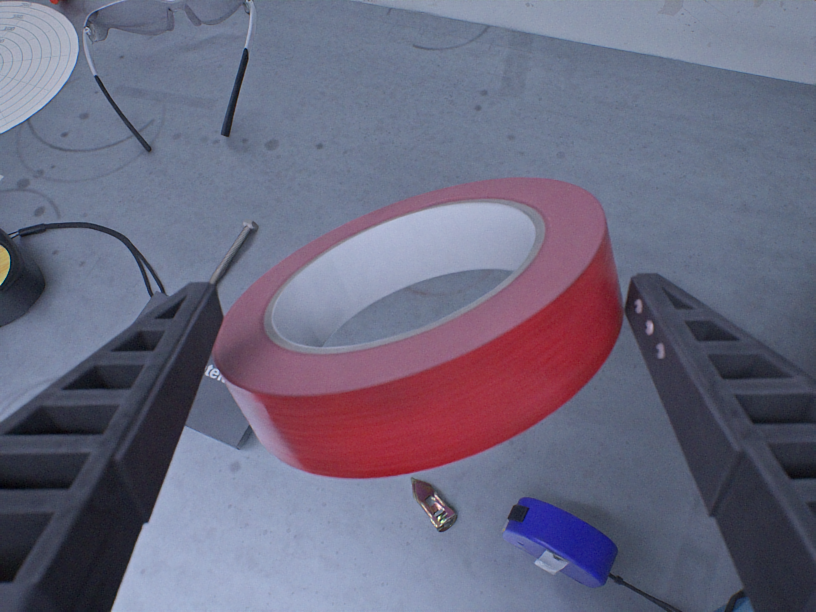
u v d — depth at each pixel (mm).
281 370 114
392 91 531
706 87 511
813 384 92
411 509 365
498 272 439
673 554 345
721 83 512
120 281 455
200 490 378
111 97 548
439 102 521
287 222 471
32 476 87
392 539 358
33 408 91
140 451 89
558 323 104
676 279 427
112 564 83
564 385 109
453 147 497
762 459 79
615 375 397
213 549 361
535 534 308
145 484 91
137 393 94
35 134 532
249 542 362
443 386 99
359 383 101
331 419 105
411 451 105
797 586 70
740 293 419
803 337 402
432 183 480
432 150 496
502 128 503
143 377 97
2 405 413
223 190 490
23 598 66
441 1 571
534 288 108
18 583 67
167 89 549
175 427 102
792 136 481
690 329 108
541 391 106
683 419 98
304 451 113
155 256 464
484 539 355
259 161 502
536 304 103
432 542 356
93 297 450
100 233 477
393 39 562
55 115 542
